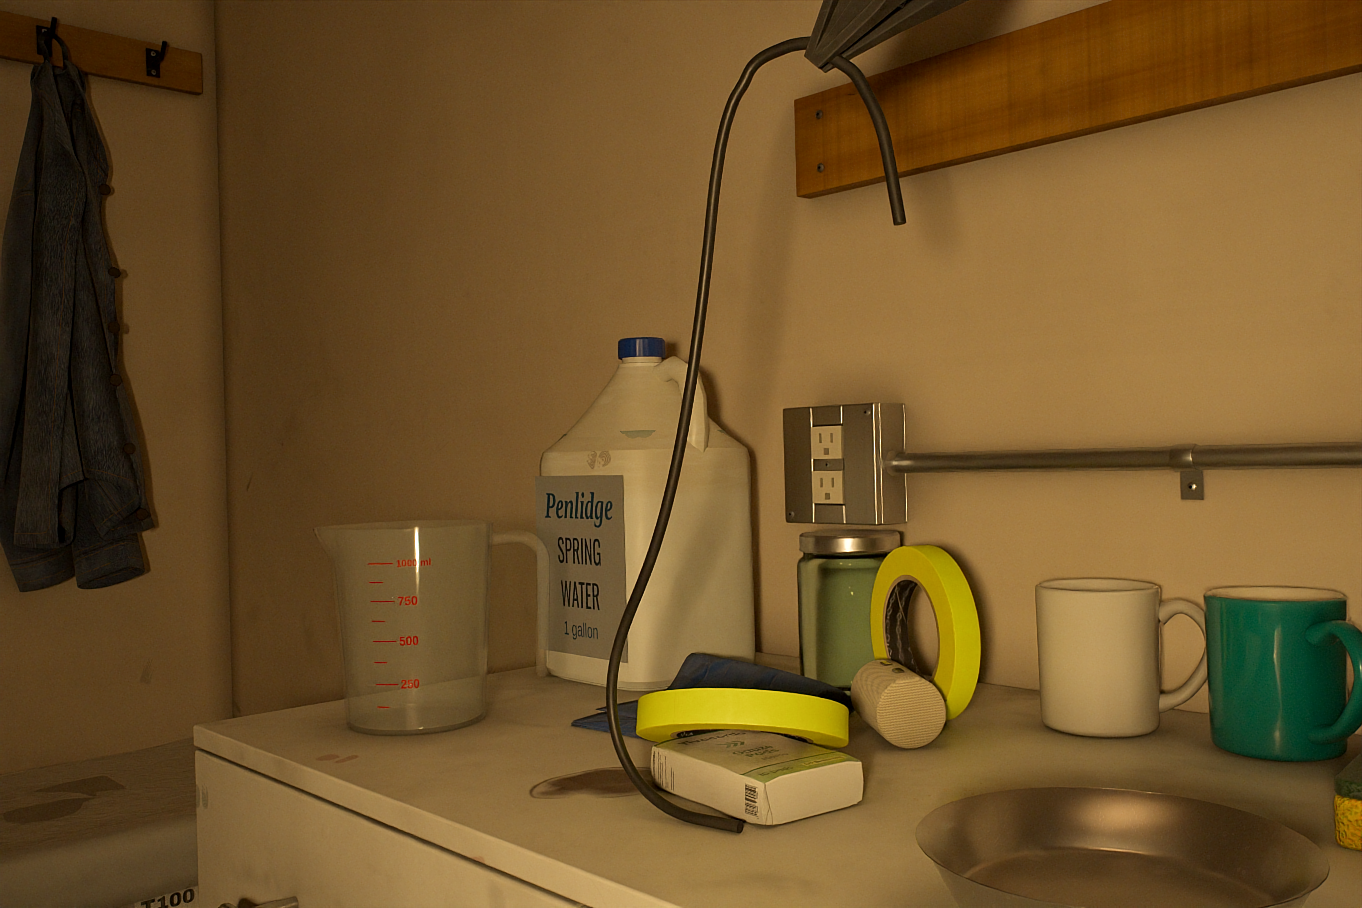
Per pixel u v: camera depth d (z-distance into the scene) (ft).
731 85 3.868
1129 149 2.898
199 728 2.885
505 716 2.915
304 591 6.164
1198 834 1.655
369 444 5.641
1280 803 2.050
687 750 2.191
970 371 3.235
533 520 4.702
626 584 3.168
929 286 3.327
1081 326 2.998
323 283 5.946
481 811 2.127
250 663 6.667
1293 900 1.327
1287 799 2.072
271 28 6.317
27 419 5.766
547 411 4.621
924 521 3.354
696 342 2.017
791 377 3.705
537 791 2.246
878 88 3.363
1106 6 2.867
